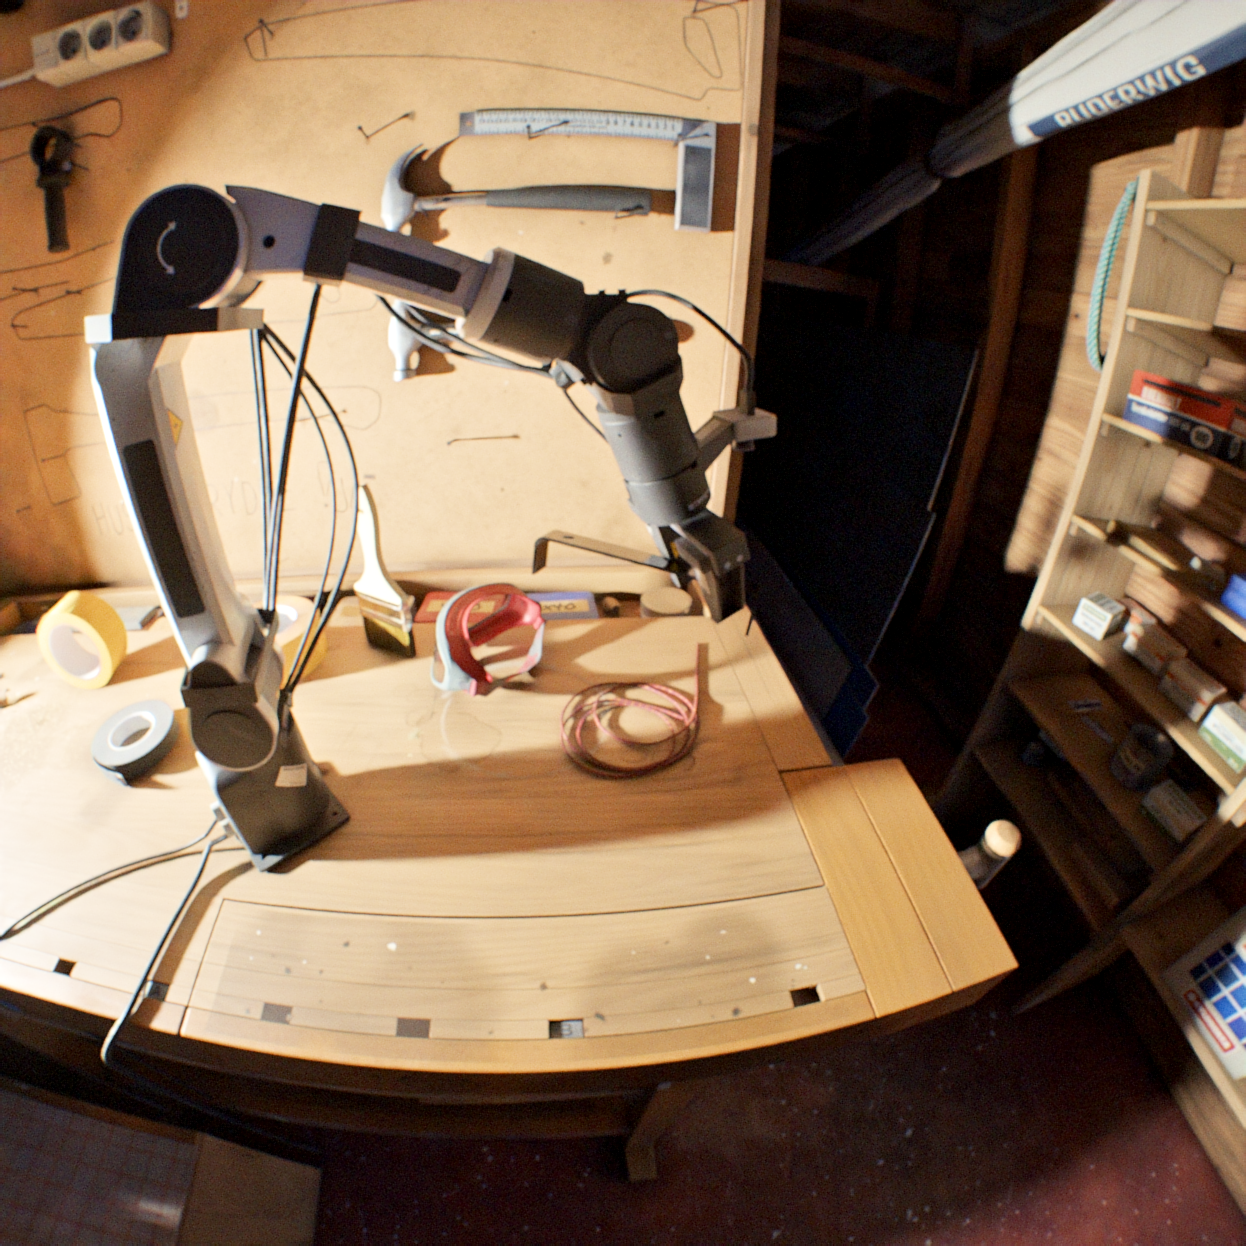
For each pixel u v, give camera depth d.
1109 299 0.943
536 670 0.589
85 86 0.331
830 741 1.584
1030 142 0.689
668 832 0.420
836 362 1.816
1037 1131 0.649
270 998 0.268
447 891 0.361
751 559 2.395
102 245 0.452
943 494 1.796
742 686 0.582
